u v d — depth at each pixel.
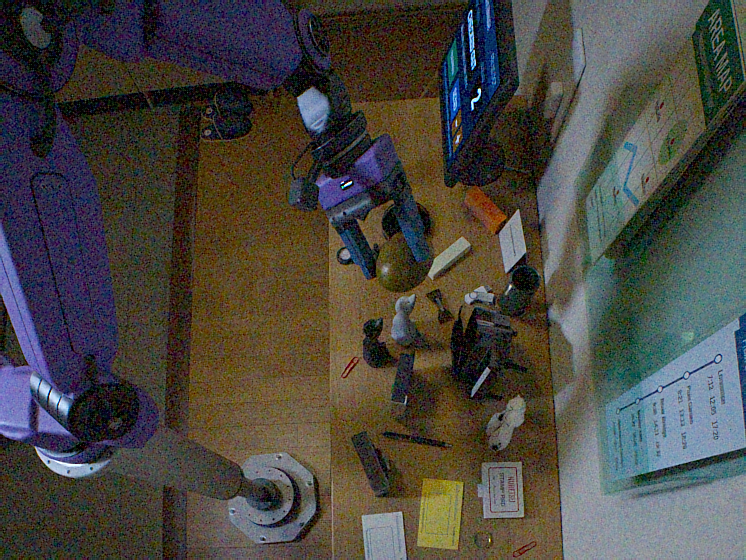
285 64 0.310
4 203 0.233
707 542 0.362
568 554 0.672
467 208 0.736
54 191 0.250
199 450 0.823
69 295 0.303
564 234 0.631
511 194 0.733
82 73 1.485
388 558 0.701
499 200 0.734
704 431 0.327
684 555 0.393
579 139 0.560
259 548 1.525
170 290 1.606
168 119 1.661
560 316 0.665
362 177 0.401
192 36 0.248
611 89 0.471
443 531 0.699
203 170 1.636
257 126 1.637
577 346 0.610
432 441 0.702
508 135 0.741
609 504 0.537
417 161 0.746
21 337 0.323
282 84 0.350
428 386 0.718
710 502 0.357
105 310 0.339
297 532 1.473
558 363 0.684
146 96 1.603
